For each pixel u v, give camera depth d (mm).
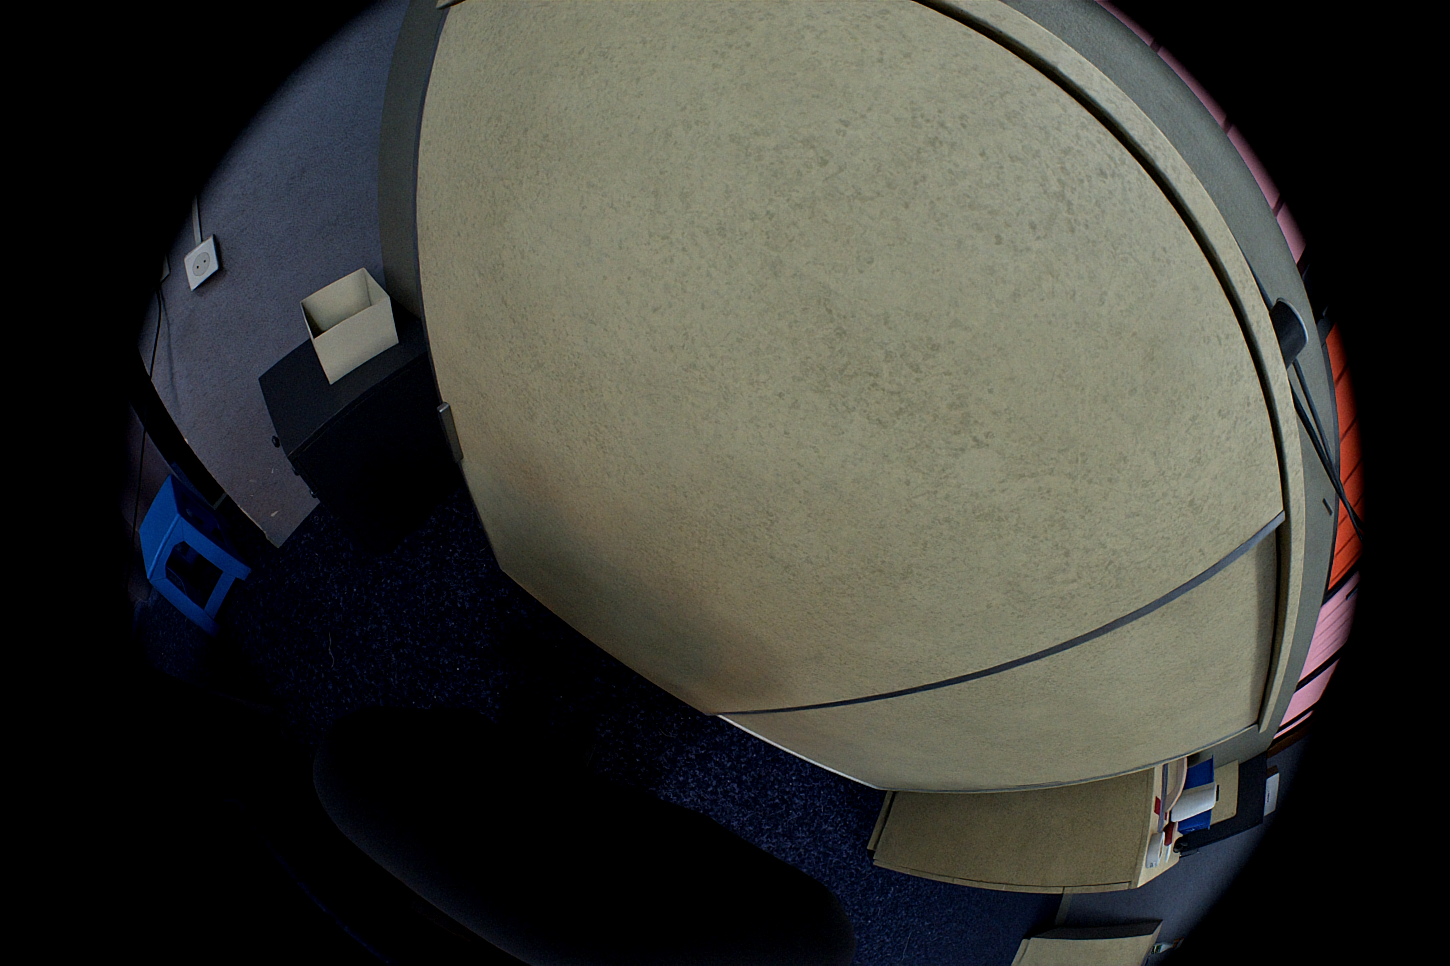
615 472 311
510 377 288
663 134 114
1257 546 76
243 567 436
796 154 106
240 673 309
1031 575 189
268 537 521
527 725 778
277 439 388
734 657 491
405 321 611
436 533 917
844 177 106
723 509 280
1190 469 93
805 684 455
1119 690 228
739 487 256
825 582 286
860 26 51
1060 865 334
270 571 529
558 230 170
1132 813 273
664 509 315
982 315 120
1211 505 90
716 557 330
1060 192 68
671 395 226
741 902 150
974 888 833
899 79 66
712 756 927
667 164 125
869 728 547
